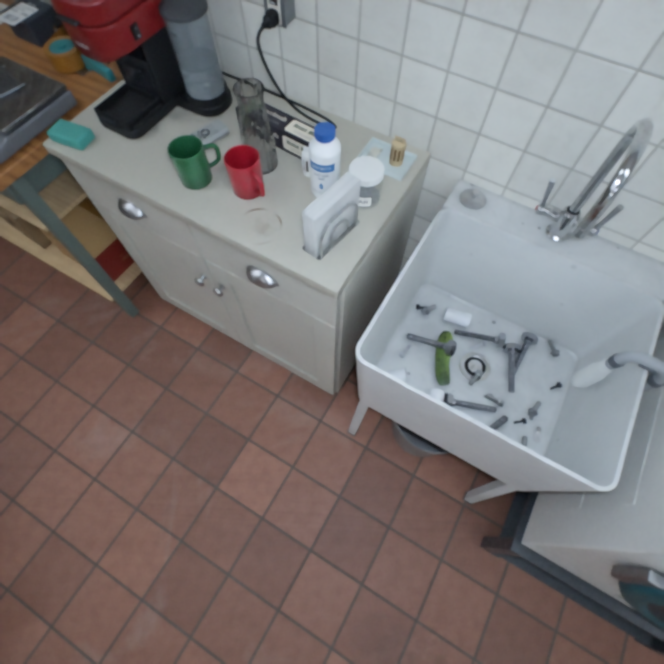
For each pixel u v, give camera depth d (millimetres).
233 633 1382
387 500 1563
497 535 1515
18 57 1310
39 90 1140
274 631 1385
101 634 1377
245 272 1114
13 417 1684
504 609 1418
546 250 1008
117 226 1360
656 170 844
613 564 909
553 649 1371
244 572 1458
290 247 956
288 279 1011
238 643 1370
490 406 1140
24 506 1542
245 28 1078
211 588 1436
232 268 1139
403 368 1141
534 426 1135
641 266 990
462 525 1528
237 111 1075
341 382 1611
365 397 1110
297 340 1364
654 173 850
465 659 1358
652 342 905
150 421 1682
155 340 1836
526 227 1038
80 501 1552
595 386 1038
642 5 663
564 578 1215
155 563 1467
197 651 1360
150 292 1942
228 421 1685
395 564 1472
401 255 1448
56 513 1533
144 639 1373
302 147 1036
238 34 1104
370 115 1093
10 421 1677
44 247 1862
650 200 898
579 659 1360
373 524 1527
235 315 1470
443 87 935
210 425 1678
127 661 1347
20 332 1847
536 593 1439
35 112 1128
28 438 1649
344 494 1570
